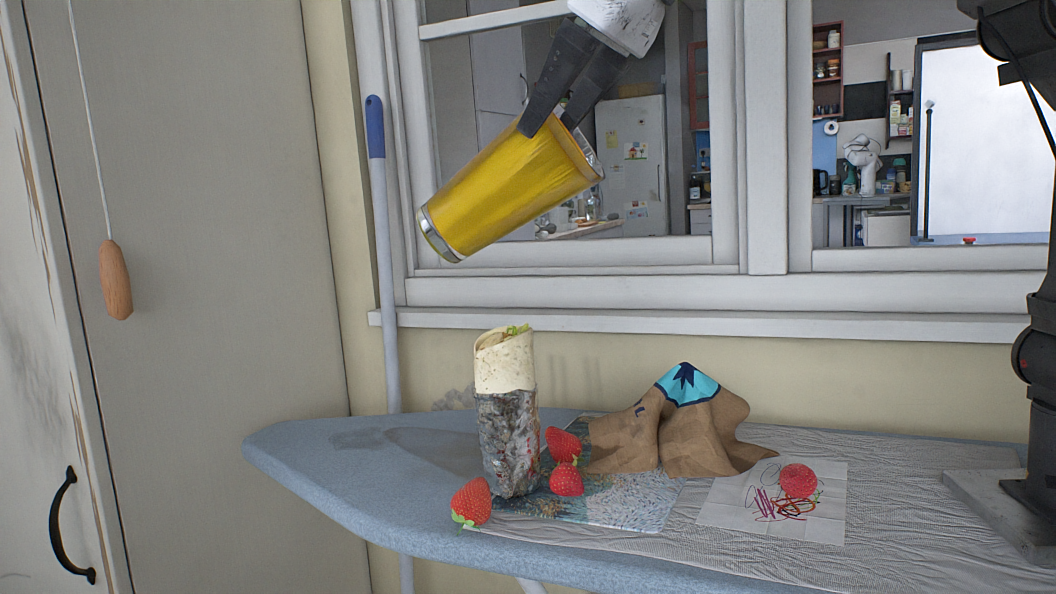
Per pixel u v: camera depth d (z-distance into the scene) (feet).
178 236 3.001
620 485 2.338
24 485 2.905
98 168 2.550
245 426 3.346
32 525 2.939
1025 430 2.672
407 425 3.119
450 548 2.083
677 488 2.286
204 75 3.117
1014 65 1.735
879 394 2.863
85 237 2.632
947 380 2.750
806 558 1.843
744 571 1.802
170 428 2.972
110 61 2.717
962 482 2.094
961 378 2.728
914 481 2.232
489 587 3.895
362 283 3.860
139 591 2.845
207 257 3.139
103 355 2.700
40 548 2.947
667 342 3.196
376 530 2.225
